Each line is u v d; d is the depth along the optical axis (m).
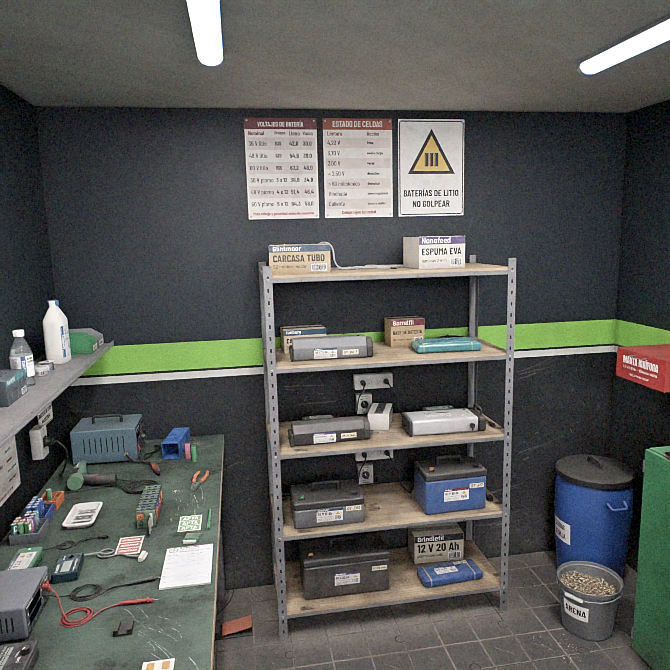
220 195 2.758
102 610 1.550
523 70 2.181
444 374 3.101
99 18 1.566
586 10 1.595
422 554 3.035
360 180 2.856
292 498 2.687
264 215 2.805
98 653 1.394
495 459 3.235
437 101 2.664
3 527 2.000
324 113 2.778
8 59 1.898
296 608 2.699
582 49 1.942
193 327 2.837
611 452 3.324
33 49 1.805
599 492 2.904
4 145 2.195
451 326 3.064
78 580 1.695
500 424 3.205
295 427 2.604
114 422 2.640
